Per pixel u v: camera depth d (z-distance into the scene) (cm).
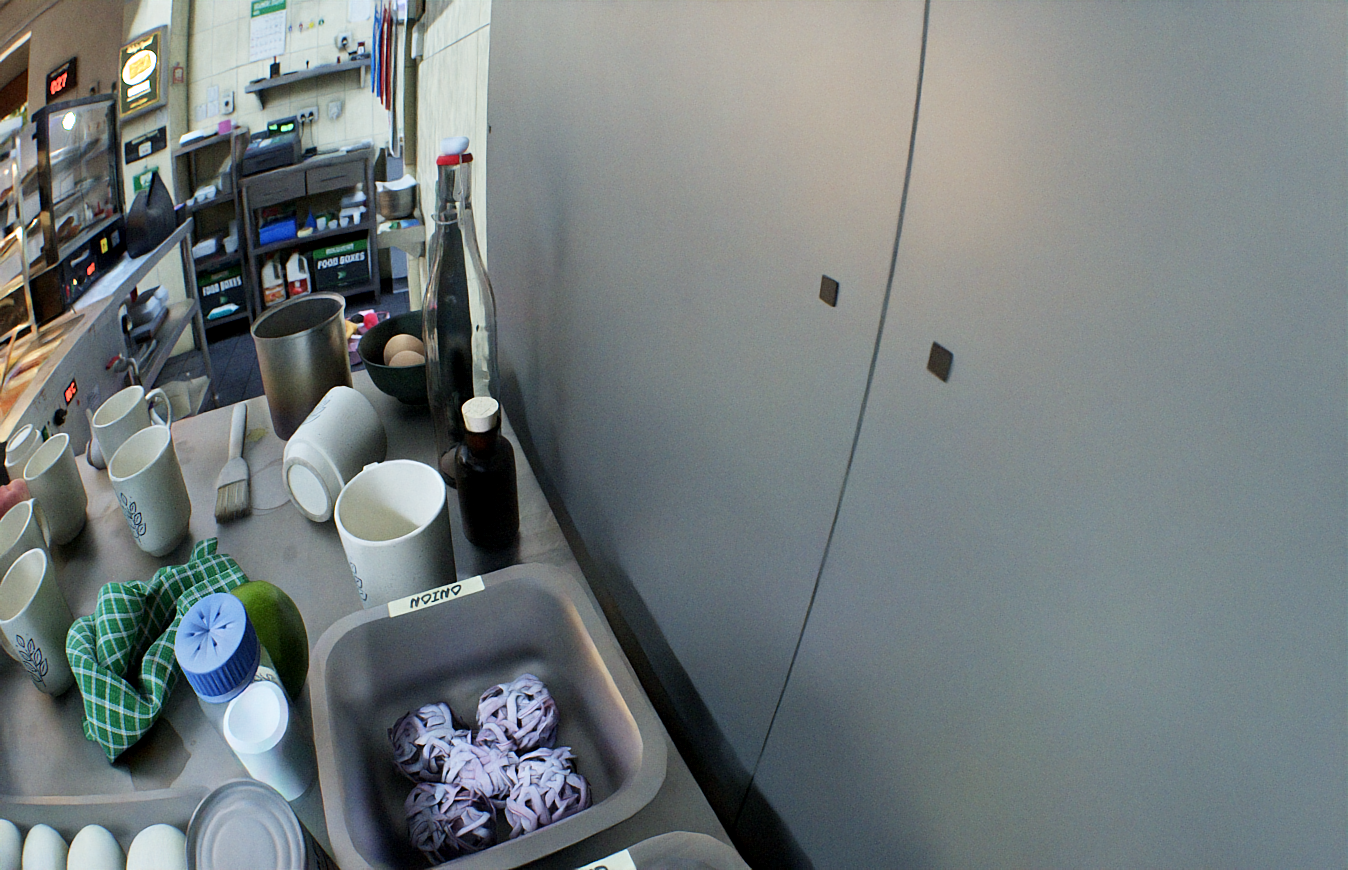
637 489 36.3
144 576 33.9
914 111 13.7
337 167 264.1
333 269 298.6
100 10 134.9
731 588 27.8
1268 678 5.7
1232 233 6.1
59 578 29.3
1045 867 11.9
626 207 31.2
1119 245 9.1
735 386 24.7
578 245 38.8
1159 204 7.8
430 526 33.1
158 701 24.1
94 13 132.0
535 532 46.6
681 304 27.6
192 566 32.9
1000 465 13.5
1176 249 7.6
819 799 23.3
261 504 44.4
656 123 26.6
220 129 215.6
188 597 30.6
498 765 27.9
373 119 299.9
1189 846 7.1
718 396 26.1
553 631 34.0
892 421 17.0
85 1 120.5
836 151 16.8
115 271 115.9
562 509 53.5
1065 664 11.8
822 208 18.0
